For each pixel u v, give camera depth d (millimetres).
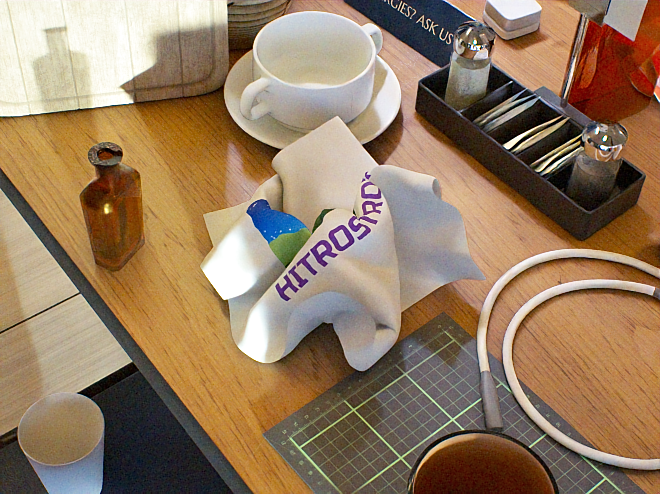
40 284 1836
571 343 860
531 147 954
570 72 956
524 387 829
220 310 868
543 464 672
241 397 816
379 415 808
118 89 999
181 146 984
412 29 1079
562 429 806
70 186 948
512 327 859
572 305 884
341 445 791
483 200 955
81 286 895
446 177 972
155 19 952
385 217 827
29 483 1090
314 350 846
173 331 853
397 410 812
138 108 1014
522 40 1099
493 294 879
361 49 1001
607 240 931
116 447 1119
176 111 1013
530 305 874
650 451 800
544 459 790
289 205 886
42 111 999
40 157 969
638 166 990
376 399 817
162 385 825
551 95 995
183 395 816
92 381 1716
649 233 938
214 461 800
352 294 823
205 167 968
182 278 887
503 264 909
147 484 1092
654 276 907
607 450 799
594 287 893
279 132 987
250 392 819
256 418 805
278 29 1001
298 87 938
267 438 792
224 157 977
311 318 834
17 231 1909
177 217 929
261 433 797
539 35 1105
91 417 1045
